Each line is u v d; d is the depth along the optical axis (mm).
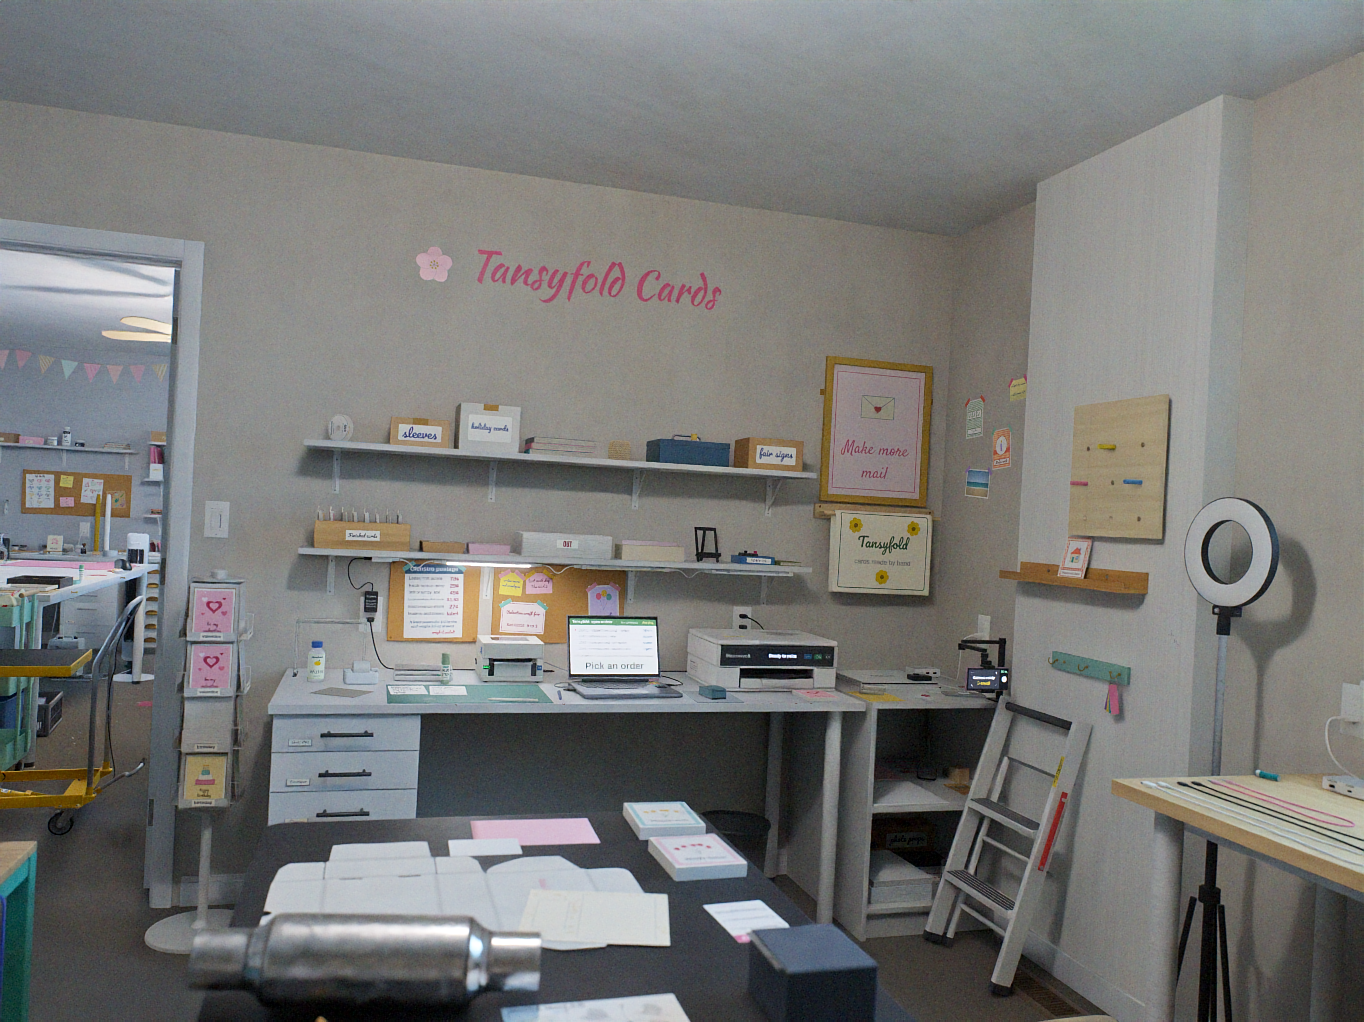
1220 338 2604
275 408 3286
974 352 3808
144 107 3059
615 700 3036
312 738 2765
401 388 3396
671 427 3662
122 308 6484
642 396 3630
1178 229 2718
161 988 2685
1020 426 3513
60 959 2820
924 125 2893
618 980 1235
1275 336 2526
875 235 3877
